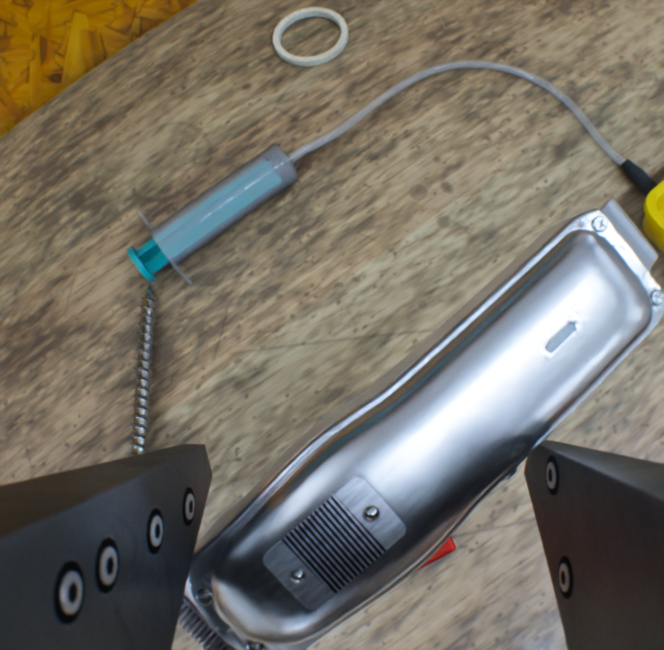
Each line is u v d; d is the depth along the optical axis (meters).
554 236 0.128
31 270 0.315
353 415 0.124
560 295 0.122
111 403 0.288
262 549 0.116
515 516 0.254
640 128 0.303
